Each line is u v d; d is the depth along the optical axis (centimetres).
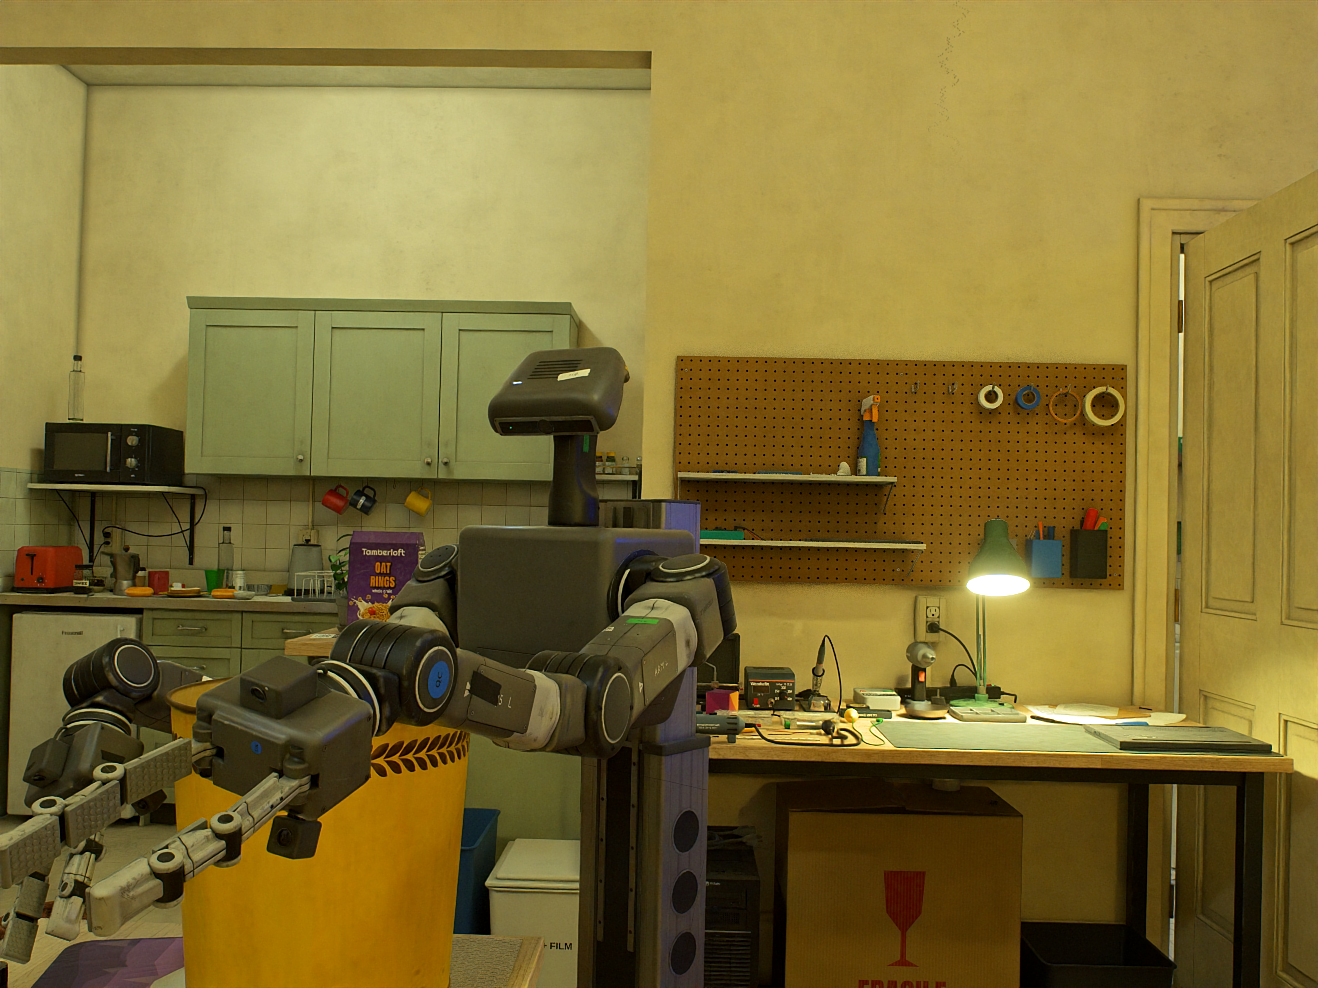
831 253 305.7
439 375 466.9
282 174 502.8
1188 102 304.1
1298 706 242.6
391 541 293.7
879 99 306.2
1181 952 294.1
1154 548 300.8
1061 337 303.7
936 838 264.4
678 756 159.1
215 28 311.2
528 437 466.3
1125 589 301.9
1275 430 254.6
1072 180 304.5
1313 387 240.7
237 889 99.3
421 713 77.2
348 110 502.6
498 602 149.8
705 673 285.9
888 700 281.2
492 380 467.1
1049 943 288.9
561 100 500.3
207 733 67.2
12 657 438.2
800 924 264.2
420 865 104.9
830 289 305.5
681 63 307.8
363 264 501.0
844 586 303.8
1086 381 301.1
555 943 250.2
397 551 293.4
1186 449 298.7
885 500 301.8
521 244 499.4
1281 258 253.4
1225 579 277.3
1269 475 256.7
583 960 165.1
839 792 280.1
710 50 307.7
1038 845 301.1
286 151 502.9
